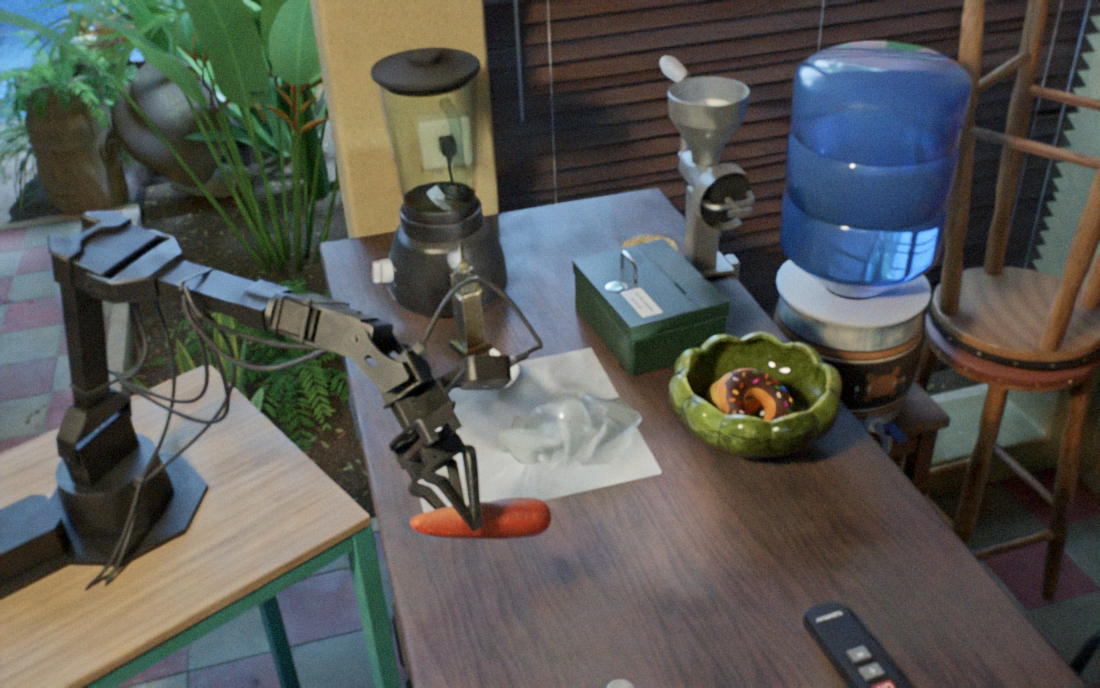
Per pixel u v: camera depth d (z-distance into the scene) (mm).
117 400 1315
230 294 1076
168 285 1090
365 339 1015
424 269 1556
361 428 1394
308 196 4402
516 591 1148
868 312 1792
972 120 1831
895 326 1786
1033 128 2318
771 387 1308
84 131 4004
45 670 1185
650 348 1445
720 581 1148
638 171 2093
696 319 1449
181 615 1244
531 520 1045
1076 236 1792
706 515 1233
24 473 1469
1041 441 2659
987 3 2142
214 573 1297
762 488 1267
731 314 1584
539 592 1145
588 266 1550
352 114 1723
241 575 1293
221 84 3487
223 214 3642
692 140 1540
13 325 3518
